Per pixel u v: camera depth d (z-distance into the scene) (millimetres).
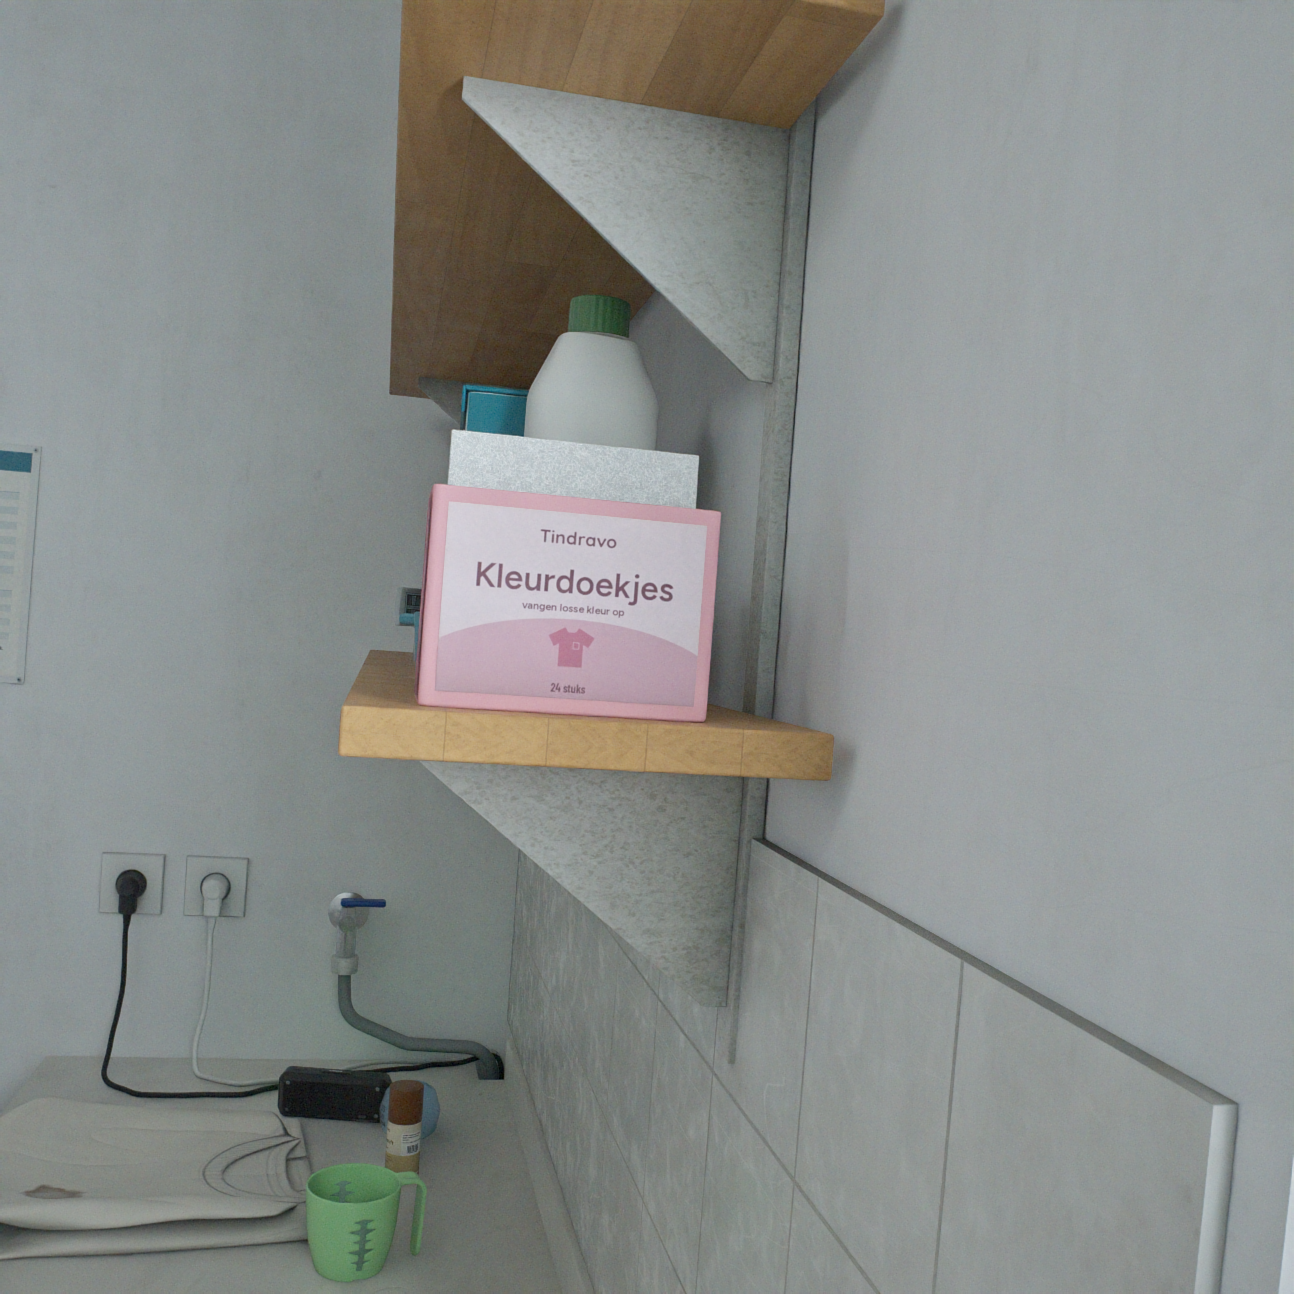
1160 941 341
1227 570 325
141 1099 1497
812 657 638
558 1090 1269
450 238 942
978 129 489
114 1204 1127
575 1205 1132
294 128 1663
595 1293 1016
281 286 1664
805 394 678
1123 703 367
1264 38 321
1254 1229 294
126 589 1628
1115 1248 335
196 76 1634
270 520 1666
